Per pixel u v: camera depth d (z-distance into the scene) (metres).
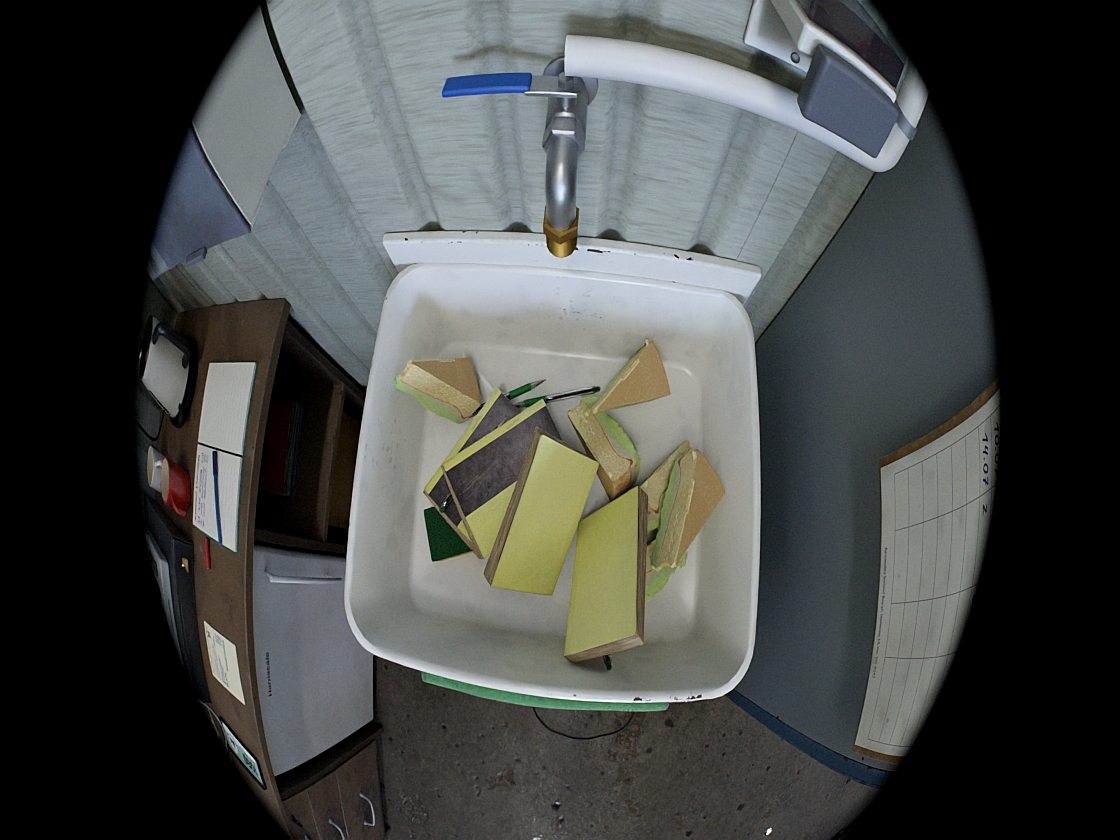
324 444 0.878
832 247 0.375
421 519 0.566
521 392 0.602
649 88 0.283
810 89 0.155
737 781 1.016
